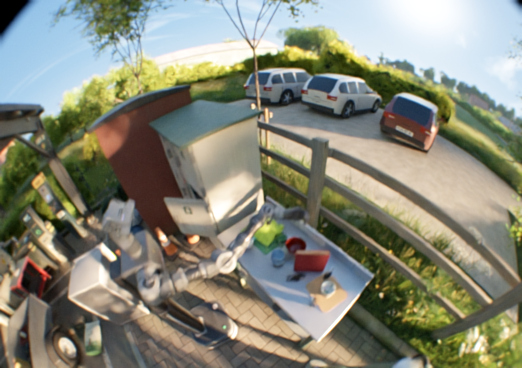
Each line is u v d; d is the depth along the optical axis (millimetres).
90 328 1445
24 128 720
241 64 15667
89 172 4190
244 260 1252
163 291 628
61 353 909
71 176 2444
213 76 15123
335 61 8994
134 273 642
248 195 1483
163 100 1390
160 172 1850
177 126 1067
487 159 4648
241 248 845
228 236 1386
